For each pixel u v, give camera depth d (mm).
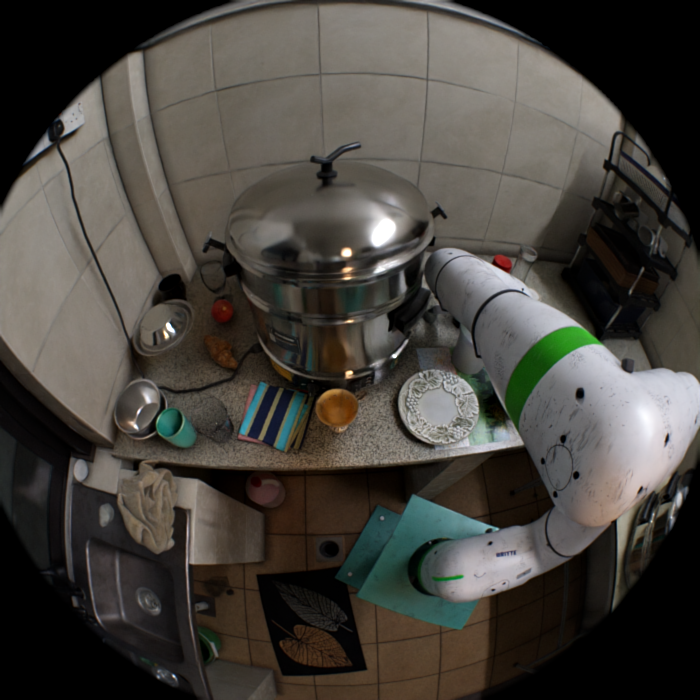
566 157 707
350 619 1008
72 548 507
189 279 1061
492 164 805
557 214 930
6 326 300
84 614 346
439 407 753
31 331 393
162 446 703
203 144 722
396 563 606
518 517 1238
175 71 464
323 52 510
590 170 715
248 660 831
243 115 665
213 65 490
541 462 198
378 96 643
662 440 116
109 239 677
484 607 979
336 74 580
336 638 945
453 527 648
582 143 627
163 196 798
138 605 553
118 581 586
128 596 564
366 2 333
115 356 748
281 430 727
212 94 581
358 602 1064
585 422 162
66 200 438
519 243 1074
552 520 379
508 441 698
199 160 766
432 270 516
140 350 728
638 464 117
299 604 1054
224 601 1036
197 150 735
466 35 398
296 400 773
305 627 981
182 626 452
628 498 118
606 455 136
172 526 622
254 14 343
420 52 495
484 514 1272
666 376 152
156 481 615
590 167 703
